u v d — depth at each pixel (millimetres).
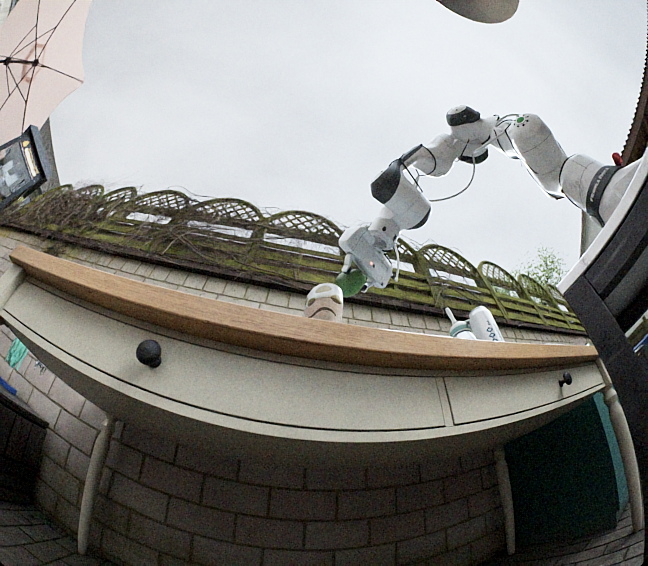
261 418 234
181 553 329
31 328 181
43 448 329
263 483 631
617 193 157
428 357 308
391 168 546
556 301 2509
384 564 422
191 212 1834
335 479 693
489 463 766
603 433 326
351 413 261
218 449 452
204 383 245
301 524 536
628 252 104
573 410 518
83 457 423
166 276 1217
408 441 250
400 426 257
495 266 2651
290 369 290
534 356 345
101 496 354
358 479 703
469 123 558
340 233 2175
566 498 318
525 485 558
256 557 402
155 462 558
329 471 714
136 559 229
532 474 559
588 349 411
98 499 337
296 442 244
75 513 230
